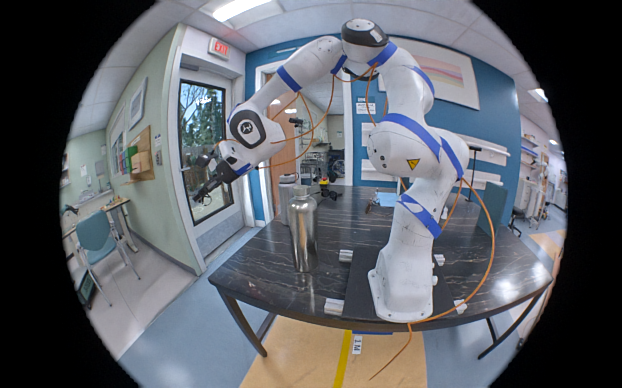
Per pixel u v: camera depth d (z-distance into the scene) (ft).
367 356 2.206
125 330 1.315
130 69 2.121
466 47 2.459
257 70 5.354
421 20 2.277
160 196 3.564
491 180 4.288
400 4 1.877
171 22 1.417
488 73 2.729
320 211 3.211
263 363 2.100
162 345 1.673
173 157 3.368
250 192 7.240
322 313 1.168
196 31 2.429
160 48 2.009
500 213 1.513
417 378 1.403
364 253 1.731
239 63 5.027
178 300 3.175
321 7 2.664
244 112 1.199
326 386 1.669
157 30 1.343
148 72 2.378
